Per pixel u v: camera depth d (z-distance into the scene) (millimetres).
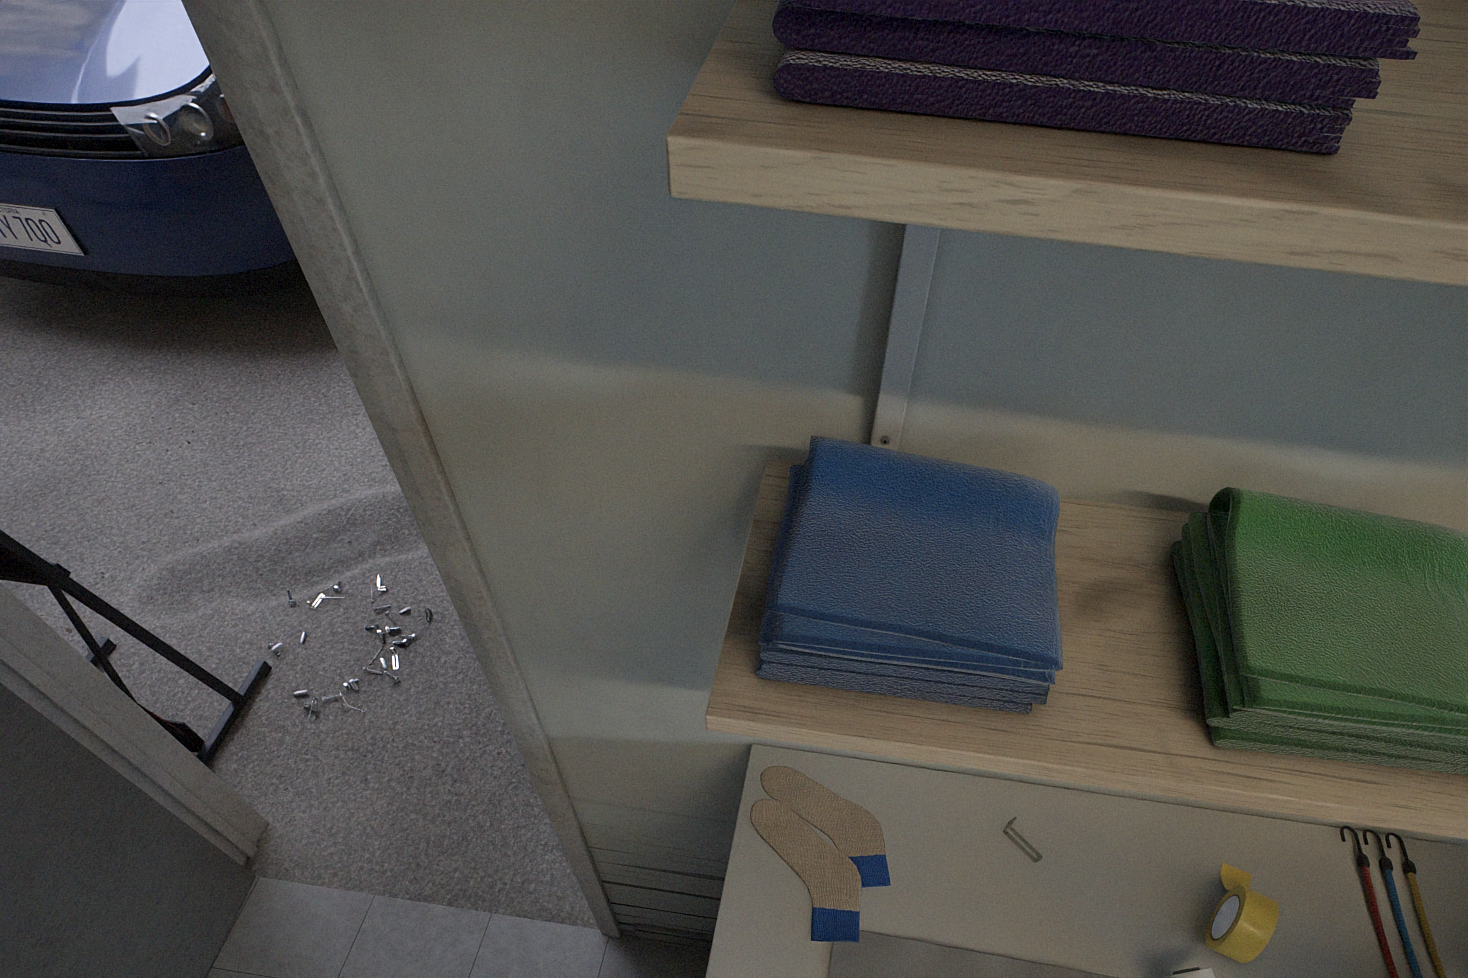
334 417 2830
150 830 1574
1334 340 542
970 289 549
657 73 472
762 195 264
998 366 591
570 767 1218
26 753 1303
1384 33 237
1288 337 545
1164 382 583
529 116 500
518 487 759
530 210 547
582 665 988
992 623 515
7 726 1267
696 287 575
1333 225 247
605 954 1846
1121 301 541
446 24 467
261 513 2563
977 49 254
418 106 504
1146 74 253
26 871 1327
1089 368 583
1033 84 257
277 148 525
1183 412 601
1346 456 611
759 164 256
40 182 2458
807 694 543
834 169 254
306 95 508
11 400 2812
